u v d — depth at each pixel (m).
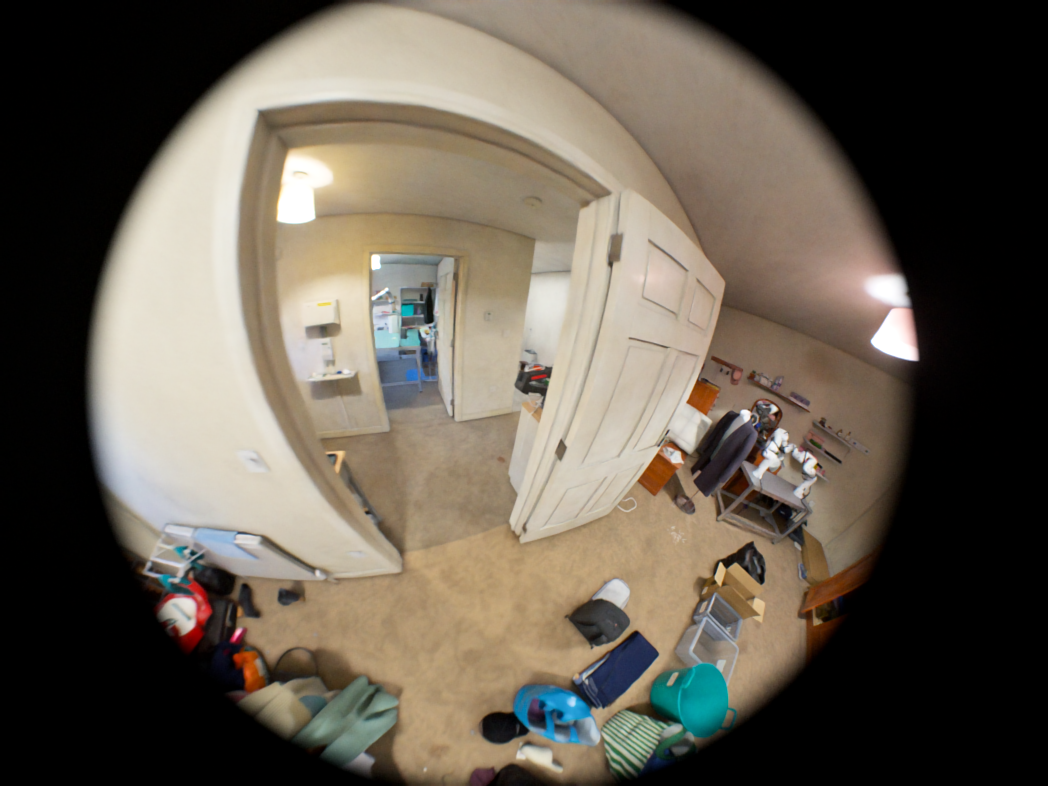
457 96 0.118
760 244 0.339
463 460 1.890
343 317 1.381
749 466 0.970
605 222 0.418
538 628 0.587
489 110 0.156
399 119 0.136
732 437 0.915
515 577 0.913
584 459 0.771
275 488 0.302
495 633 0.557
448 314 2.050
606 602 0.562
